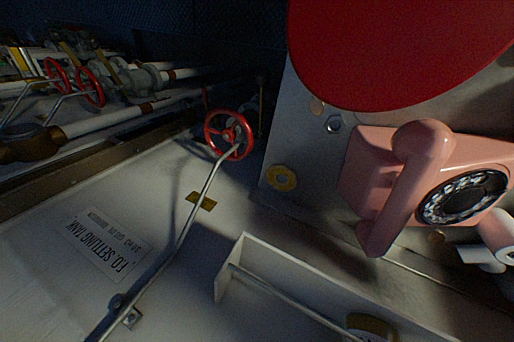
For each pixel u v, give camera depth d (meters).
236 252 0.237
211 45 1.193
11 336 0.205
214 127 0.695
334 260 0.337
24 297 0.237
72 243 0.303
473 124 0.224
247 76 1.193
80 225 0.331
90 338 0.215
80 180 0.403
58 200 0.368
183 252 0.317
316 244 0.360
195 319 0.244
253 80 1.188
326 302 0.243
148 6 1.255
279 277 0.266
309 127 0.327
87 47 1.256
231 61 1.189
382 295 0.295
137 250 0.308
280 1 0.878
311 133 0.331
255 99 0.578
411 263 0.339
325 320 0.178
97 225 0.336
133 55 1.534
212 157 0.567
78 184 0.399
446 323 0.269
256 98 0.575
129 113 0.573
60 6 1.673
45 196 0.352
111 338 0.218
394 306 0.283
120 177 0.449
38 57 1.027
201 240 0.340
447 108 0.228
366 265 0.335
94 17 1.545
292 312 0.263
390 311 0.191
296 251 0.343
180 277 0.284
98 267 0.279
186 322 0.240
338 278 0.311
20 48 0.700
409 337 0.200
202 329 0.236
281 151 0.381
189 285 0.277
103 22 1.527
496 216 0.244
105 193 0.402
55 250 0.292
